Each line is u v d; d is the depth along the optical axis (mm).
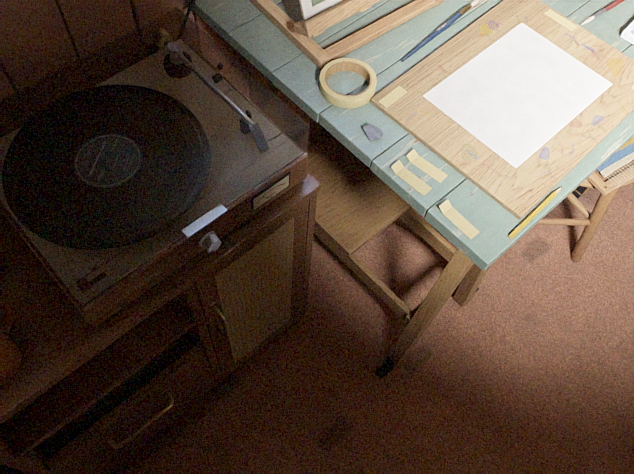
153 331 1106
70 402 1040
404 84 1015
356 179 1580
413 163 948
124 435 1277
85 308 839
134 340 1097
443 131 970
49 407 1034
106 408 1292
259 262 1120
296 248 1206
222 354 1352
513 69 1040
